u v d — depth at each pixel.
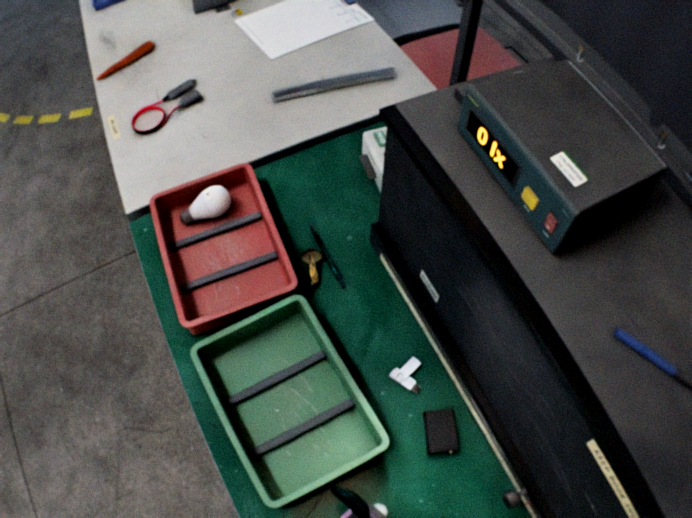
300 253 0.962
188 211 0.965
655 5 0.517
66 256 1.831
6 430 1.501
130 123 1.122
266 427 0.809
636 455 0.469
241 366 0.856
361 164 1.059
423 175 0.646
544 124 0.566
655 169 0.541
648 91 0.601
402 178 0.749
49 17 2.638
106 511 1.402
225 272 0.924
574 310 0.549
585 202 0.515
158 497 1.436
